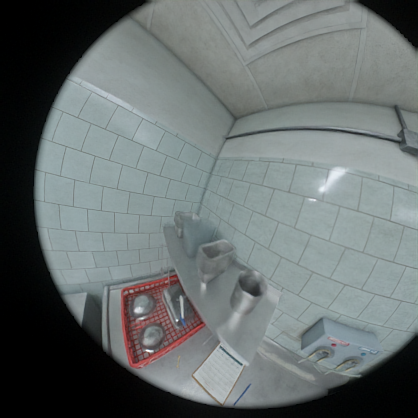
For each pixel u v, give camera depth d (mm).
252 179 527
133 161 304
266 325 160
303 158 393
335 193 295
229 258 342
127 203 312
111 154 197
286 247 352
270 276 349
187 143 546
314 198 337
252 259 418
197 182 706
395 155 154
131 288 219
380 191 192
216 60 266
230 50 210
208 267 265
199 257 280
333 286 206
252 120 664
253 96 511
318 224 308
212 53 221
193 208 728
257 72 327
